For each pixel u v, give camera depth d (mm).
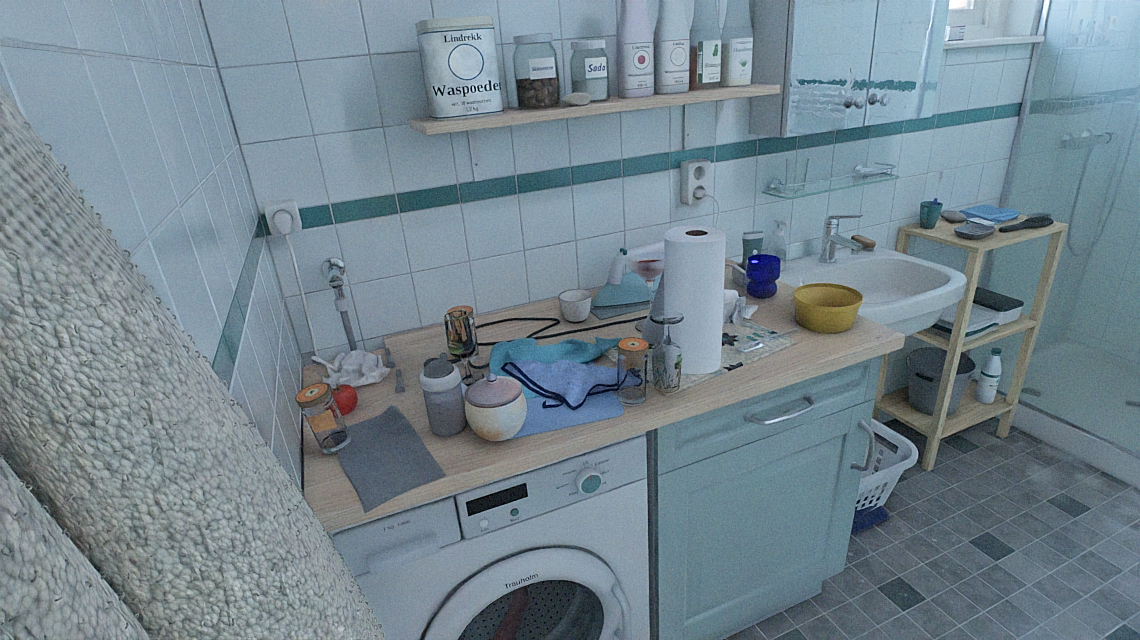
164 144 625
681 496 1251
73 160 382
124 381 156
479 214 1479
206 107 933
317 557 215
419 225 1431
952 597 1688
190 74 861
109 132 465
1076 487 2039
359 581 1021
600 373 1213
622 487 1181
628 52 1338
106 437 154
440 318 1541
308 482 979
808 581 1576
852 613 1672
